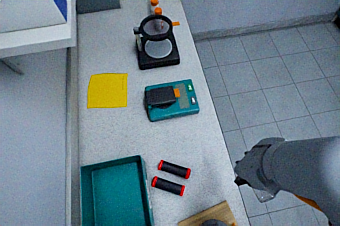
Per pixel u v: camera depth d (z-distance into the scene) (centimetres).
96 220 66.6
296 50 201.4
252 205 145.5
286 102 178.3
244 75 189.9
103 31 100.2
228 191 70.2
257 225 140.3
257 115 173.6
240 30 205.5
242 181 38.7
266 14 193.6
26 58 56.9
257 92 182.6
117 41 97.5
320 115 173.0
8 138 44.8
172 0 108.7
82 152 76.1
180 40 97.4
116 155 75.6
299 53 199.9
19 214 43.9
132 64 92.0
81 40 98.1
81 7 101.8
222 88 184.5
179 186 67.9
